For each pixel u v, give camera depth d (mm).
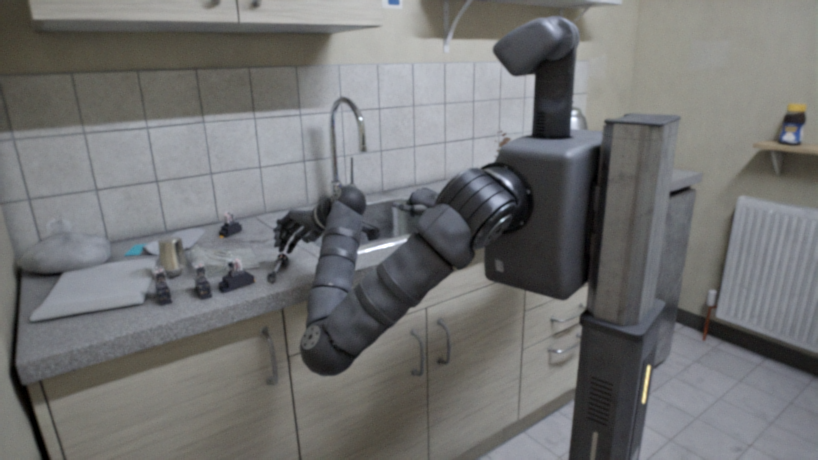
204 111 1432
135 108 1328
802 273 2087
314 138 1654
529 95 2200
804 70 2024
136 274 1135
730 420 1957
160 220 1434
